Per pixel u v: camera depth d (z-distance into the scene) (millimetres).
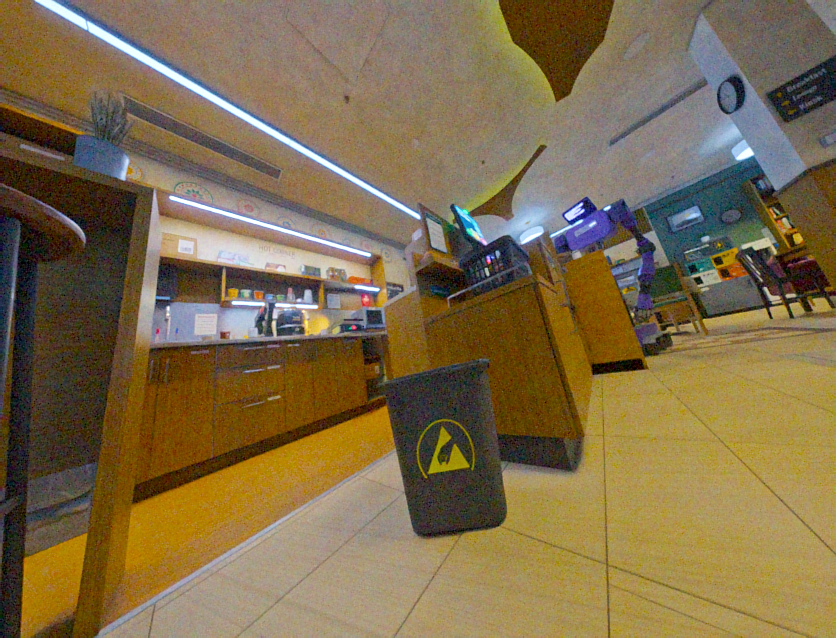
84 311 747
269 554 634
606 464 693
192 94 1890
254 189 2839
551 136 3079
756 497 472
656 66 2495
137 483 1360
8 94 1656
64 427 667
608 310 1886
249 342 1917
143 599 574
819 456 540
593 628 326
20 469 440
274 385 1990
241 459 1735
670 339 2434
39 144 1445
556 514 546
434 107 2400
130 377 626
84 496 539
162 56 1658
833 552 353
